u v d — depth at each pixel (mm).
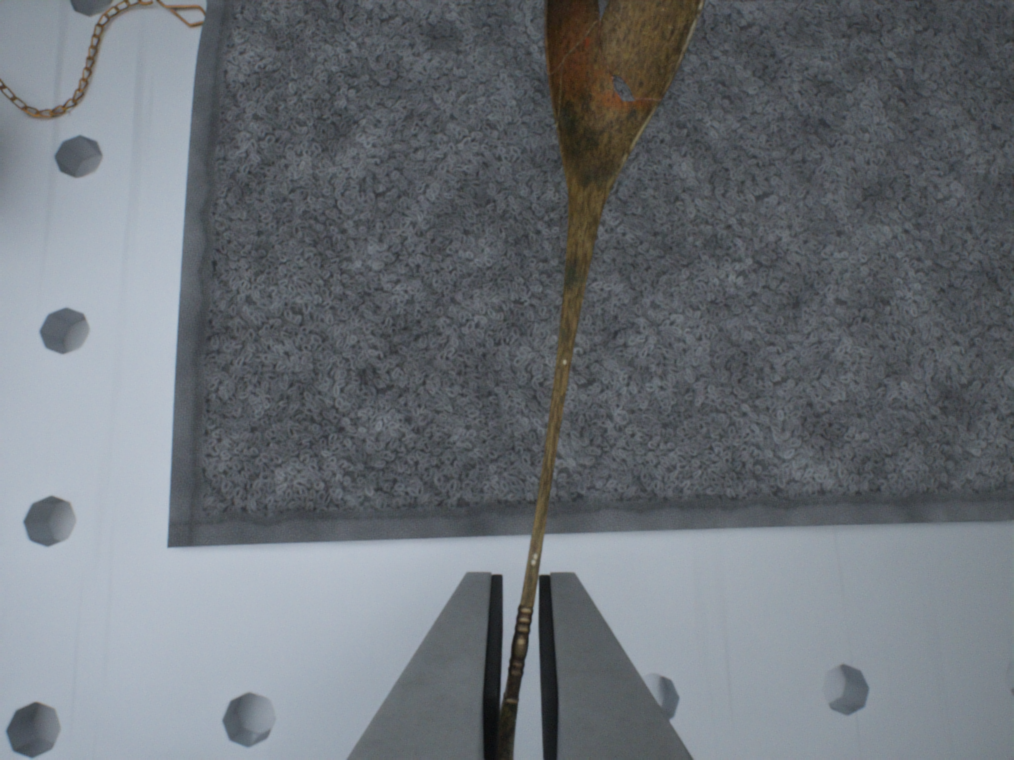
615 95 157
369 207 211
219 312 202
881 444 209
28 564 191
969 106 231
